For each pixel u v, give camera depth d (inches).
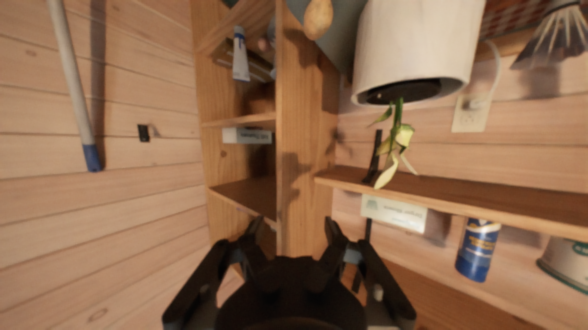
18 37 13.65
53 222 16.05
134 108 20.04
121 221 20.18
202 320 2.90
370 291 3.54
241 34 17.84
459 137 17.15
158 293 24.70
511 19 9.24
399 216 16.23
